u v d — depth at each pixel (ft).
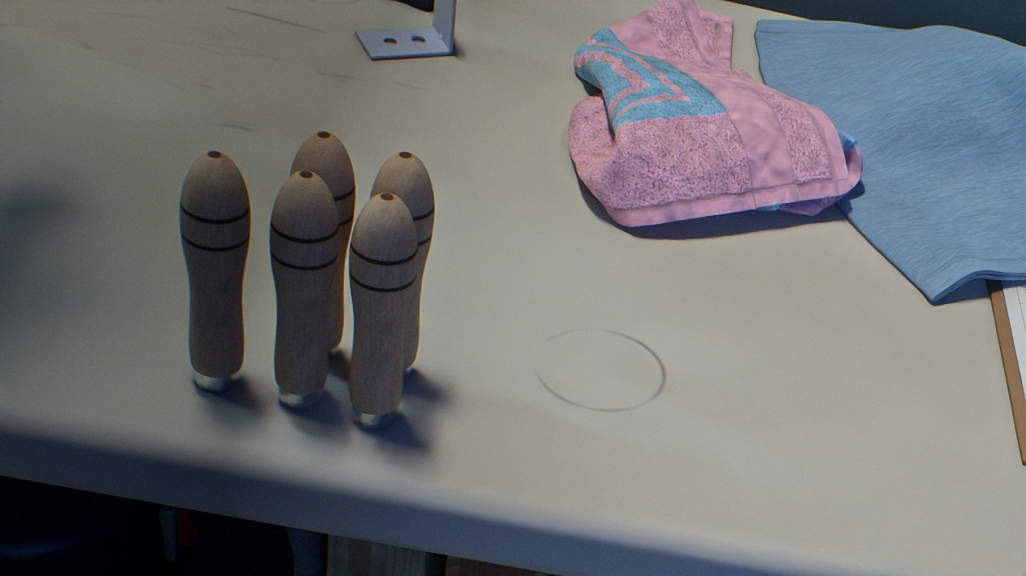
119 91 3.353
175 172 3.215
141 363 2.840
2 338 2.808
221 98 3.413
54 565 3.782
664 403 3.066
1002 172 3.826
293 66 3.549
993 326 3.460
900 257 3.521
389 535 2.827
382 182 2.703
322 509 2.793
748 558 2.862
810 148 3.540
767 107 3.532
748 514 2.913
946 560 2.944
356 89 3.542
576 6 3.983
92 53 3.422
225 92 3.430
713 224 3.490
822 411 3.150
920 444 3.147
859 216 3.598
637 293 3.273
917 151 3.768
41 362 2.789
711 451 3.004
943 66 3.883
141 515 3.906
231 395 2.834
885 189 3.695
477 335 3.081
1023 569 2.972
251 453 2.758
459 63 3.699
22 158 3.143
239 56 3.530
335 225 2.656
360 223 2.621
